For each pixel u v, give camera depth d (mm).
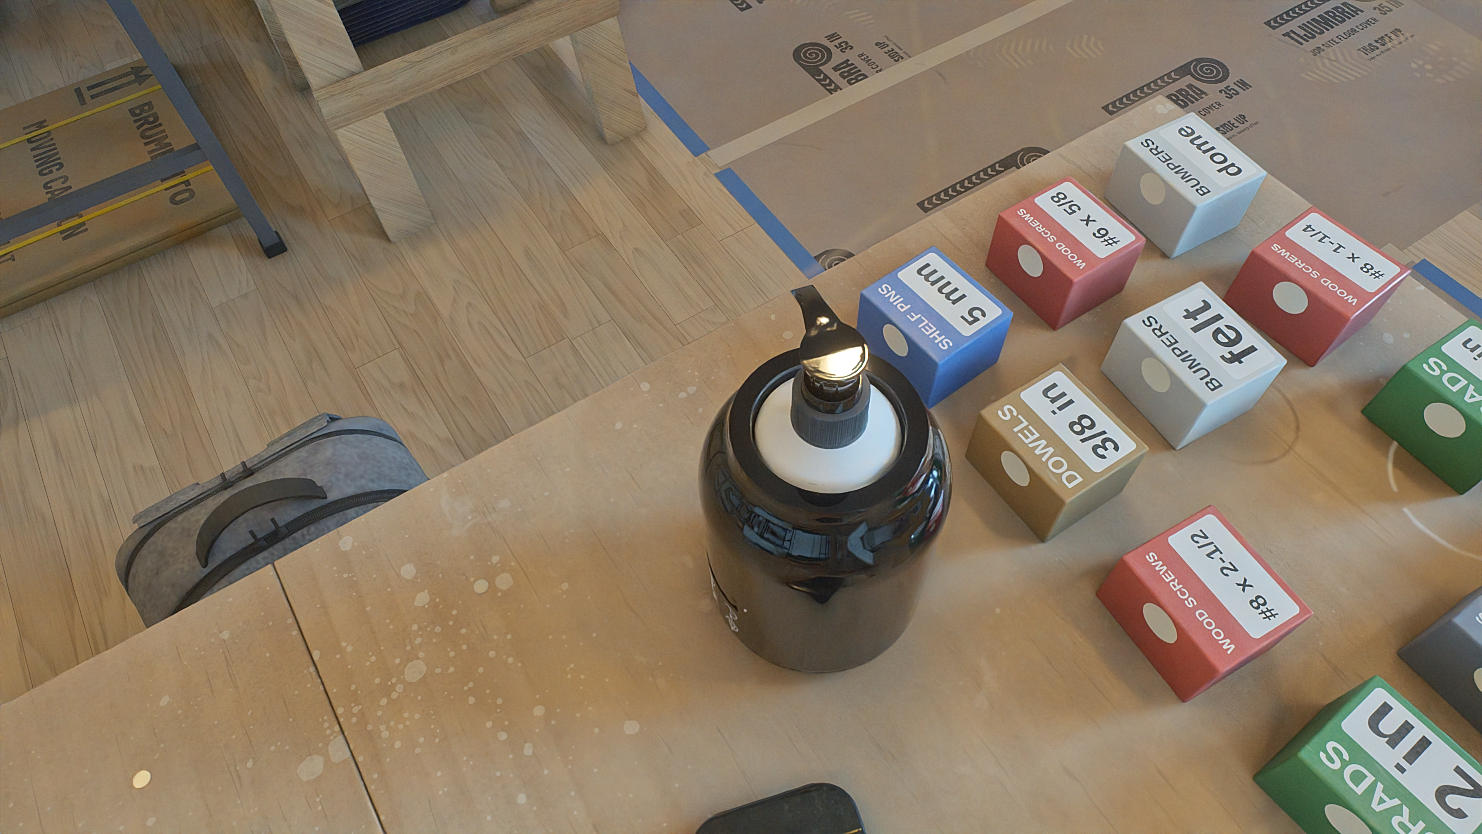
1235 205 594
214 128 1997
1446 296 1666
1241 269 563
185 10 2218
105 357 1684
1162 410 529
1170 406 521
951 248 618
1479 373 500
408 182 1766
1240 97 1952
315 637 491
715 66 2054
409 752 459
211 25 2185
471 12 2181
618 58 1851
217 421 1605
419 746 460
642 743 458
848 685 470
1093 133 671
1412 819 387
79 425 1609
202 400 1628
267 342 1691
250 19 2192
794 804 426
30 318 1737
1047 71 2013
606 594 499
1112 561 500
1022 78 2003
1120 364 544
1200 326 522
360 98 1624
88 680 483
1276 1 2114
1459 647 434
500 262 1774
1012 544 507
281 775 455
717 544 391
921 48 2065
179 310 1736
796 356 385
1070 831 431
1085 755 449
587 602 497
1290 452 531
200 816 446
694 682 473
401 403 1613
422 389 1627
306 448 1006
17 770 460
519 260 1776
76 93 2009
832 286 604
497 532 520
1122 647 476
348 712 470
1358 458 528
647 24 2138
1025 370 566
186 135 1929
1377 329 574
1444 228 1749
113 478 1551
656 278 1742
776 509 355
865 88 2001
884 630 426
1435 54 2004
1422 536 502
